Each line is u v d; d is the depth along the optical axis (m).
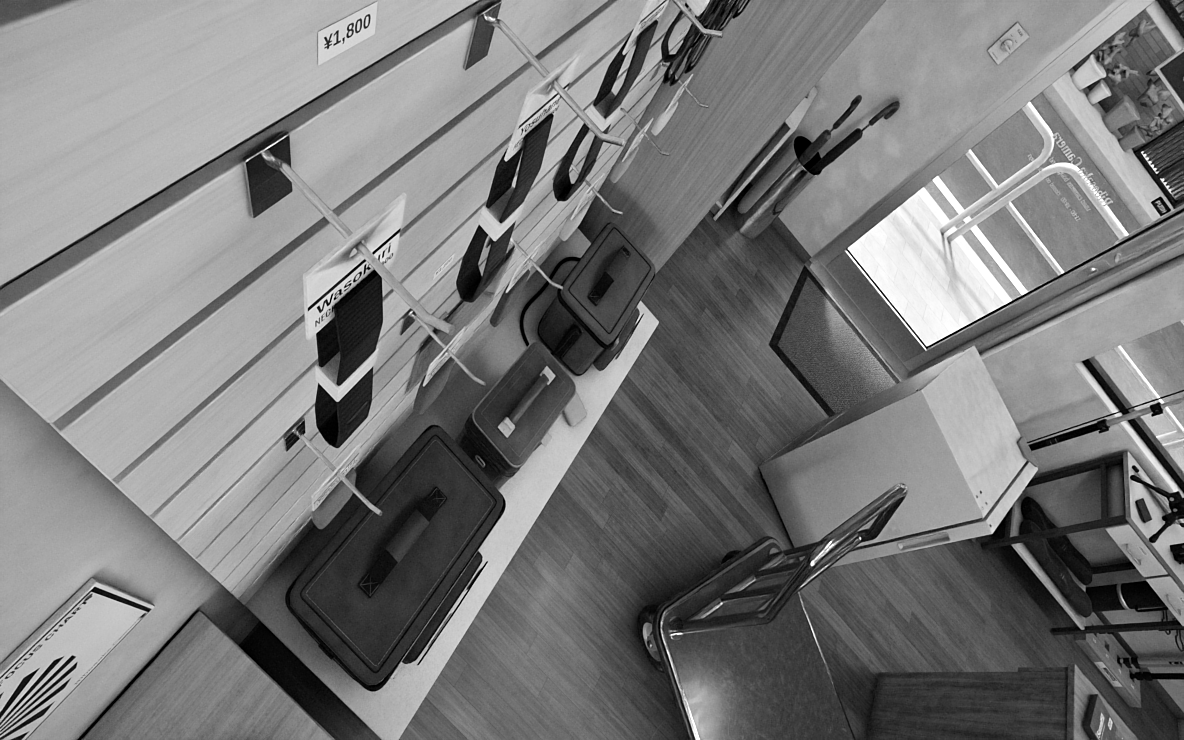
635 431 2.316
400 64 0.347
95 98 0.197
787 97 1.257
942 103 2.429
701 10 0.674
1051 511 3.257
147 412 0.350
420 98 0.394
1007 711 1.976
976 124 2.454
